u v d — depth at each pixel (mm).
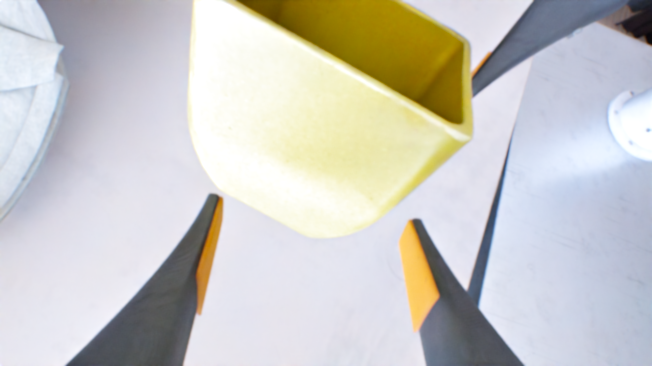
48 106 355
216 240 111
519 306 530
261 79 115
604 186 609
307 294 424
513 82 553
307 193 142
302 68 108
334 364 408
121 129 442
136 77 463
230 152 140
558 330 529
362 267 442
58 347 372
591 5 133
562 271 555
